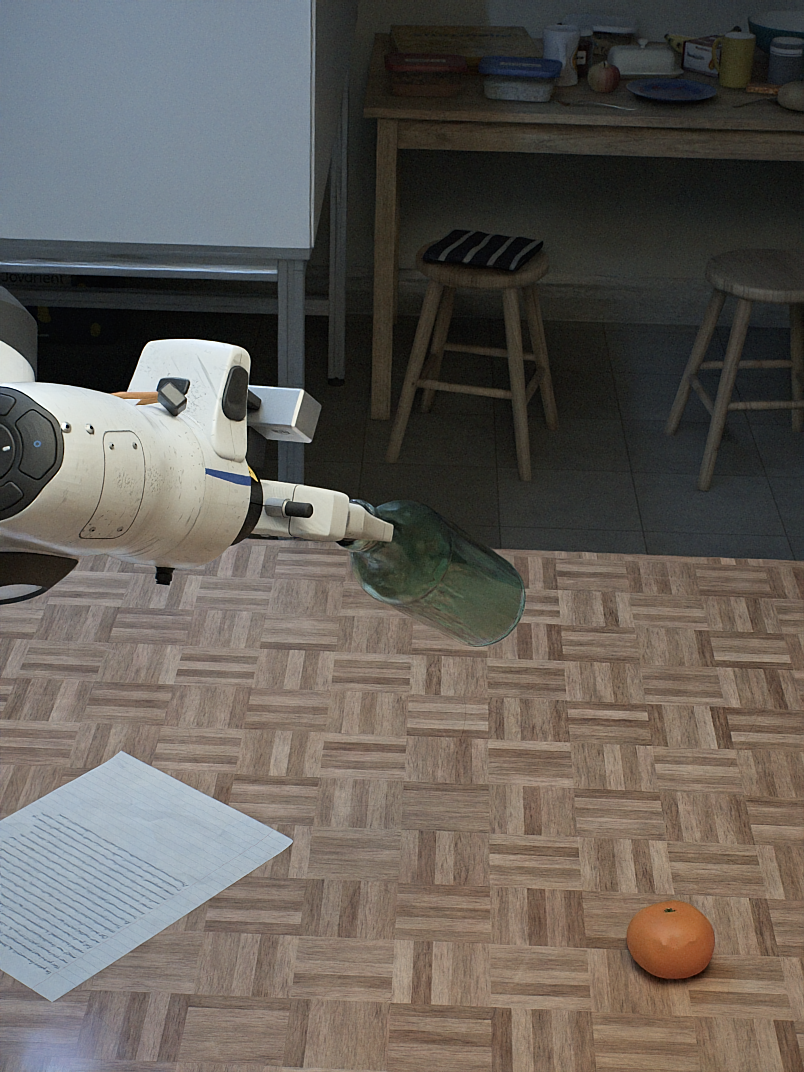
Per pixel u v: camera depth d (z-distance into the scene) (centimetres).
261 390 117.3
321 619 209.1
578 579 218.9
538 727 191.0
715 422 430.1
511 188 514.9
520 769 184.3
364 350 505.3
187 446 108.1
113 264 305.0
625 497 430.4
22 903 164.1
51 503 99.2
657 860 172.0
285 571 218.7
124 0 284.8
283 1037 150.3
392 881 168.3
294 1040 150.0
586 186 514.2
